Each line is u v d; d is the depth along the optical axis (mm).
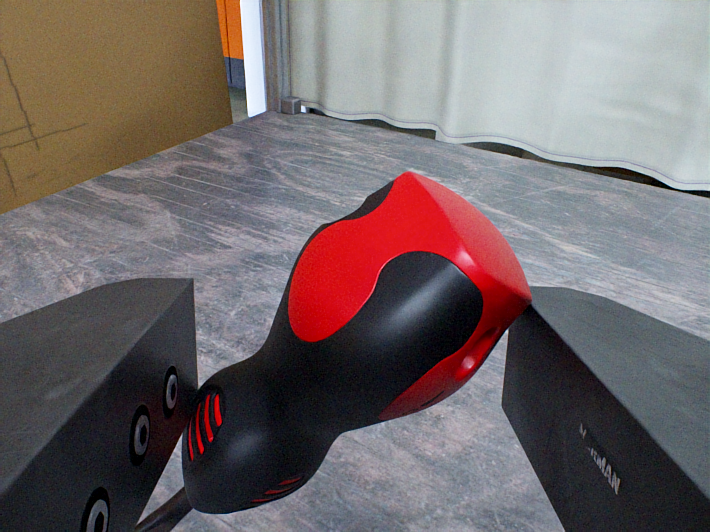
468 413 314
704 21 513
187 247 457
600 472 74
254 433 99
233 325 374
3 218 492
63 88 828
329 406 90
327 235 102
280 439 98
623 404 68
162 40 960
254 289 409
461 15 603
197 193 540
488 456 289
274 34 702
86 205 515
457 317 85
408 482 275
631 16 542
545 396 94
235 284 414
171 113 1008
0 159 771
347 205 525
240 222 494
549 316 97
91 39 849
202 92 1061
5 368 73
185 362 108
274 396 99
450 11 622
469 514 261
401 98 694
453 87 639
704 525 52
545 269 440
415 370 85
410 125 706
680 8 526
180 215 502
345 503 265
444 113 665
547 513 263
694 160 555
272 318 381
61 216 497
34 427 60
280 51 716
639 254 461
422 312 83
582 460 79
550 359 93
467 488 273
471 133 666
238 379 108
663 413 67
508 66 631
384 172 591
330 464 283
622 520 68
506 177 586
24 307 386
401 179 102
